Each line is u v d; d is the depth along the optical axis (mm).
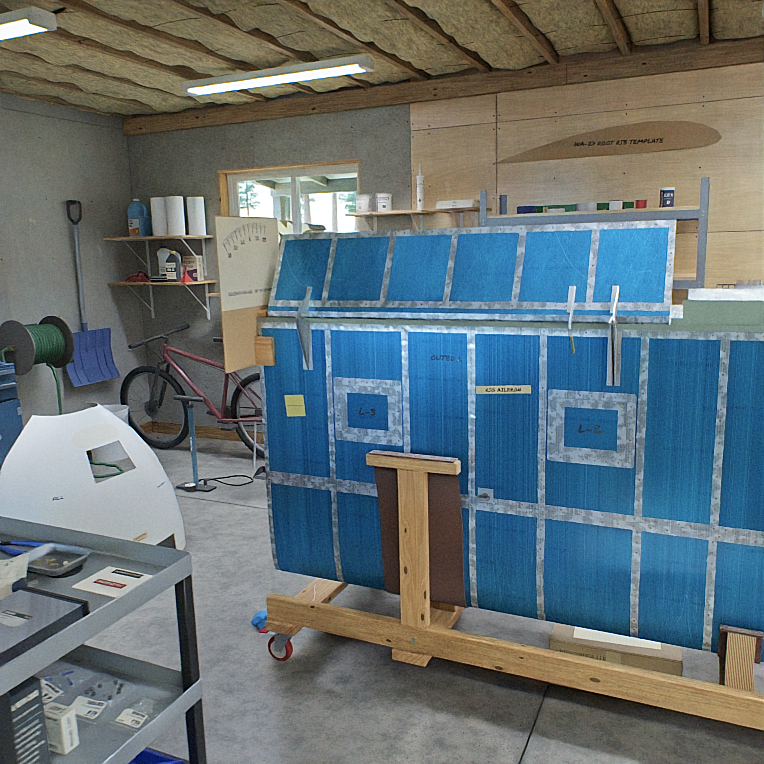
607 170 4225
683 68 3934
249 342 2465
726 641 2025
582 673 2128
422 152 4671
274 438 2552
